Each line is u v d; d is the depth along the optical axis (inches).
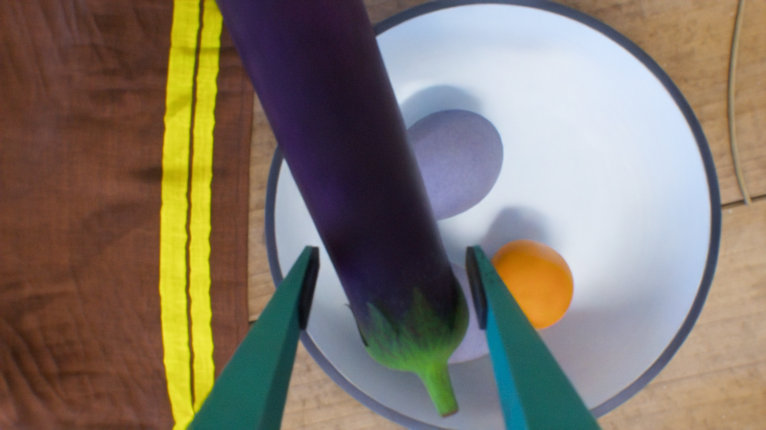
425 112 13.89
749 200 13.87
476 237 13.89
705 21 14.09
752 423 13.90
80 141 14.17
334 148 6.13
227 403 4.28
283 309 5.49
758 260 13.96
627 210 13.28
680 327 11.00
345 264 6.17
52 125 14.07
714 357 13.95
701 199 11.27
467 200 12.10
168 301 14.32
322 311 12.72
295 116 6.30
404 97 13.68
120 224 14.42
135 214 14.41
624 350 12.17
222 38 14.42
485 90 13.75
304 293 5.90
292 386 14.27
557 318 12.23
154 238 14.39
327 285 13.24
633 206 13.18
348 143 6.12
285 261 11.81
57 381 14.02
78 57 14.10
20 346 13.82
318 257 6.73
